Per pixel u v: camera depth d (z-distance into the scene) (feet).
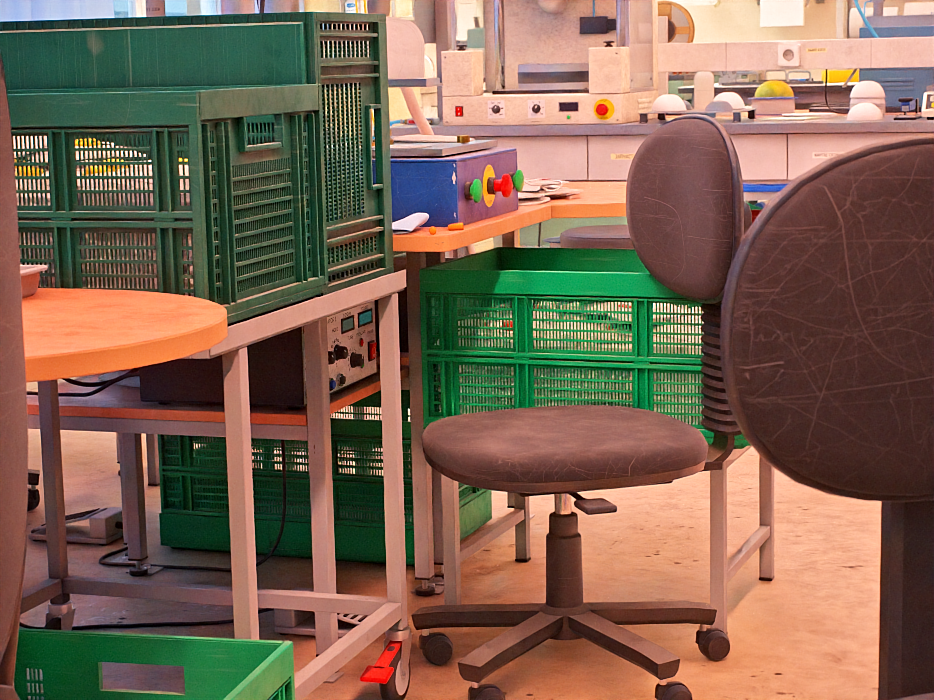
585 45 22.209
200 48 8.937
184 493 13.181
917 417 5.074
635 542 13.178
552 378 11.063
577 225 30.073
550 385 11.081
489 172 10.693
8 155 5.160
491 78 22.622
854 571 12.319
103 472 15.848
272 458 14.315
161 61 9.010
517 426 10.168
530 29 22.385
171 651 7.924
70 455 16.571
